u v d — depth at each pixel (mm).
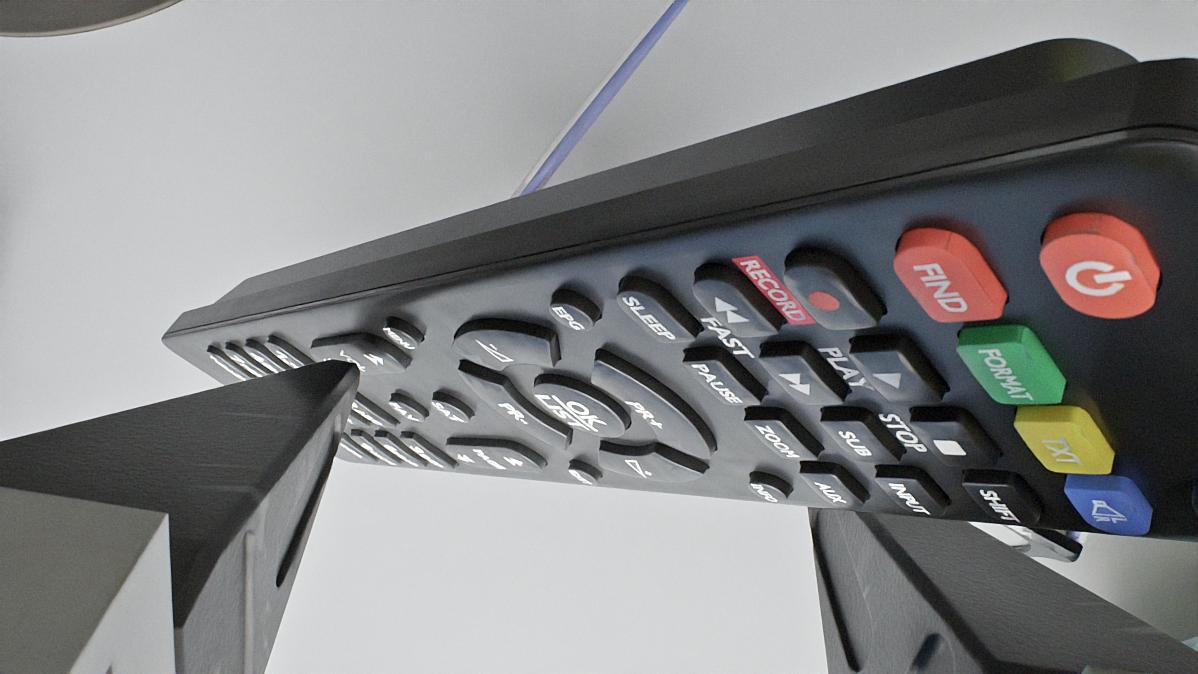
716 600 212
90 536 53
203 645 67
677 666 205
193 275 227
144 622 55
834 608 106
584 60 263
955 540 99
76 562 51
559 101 257
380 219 238
